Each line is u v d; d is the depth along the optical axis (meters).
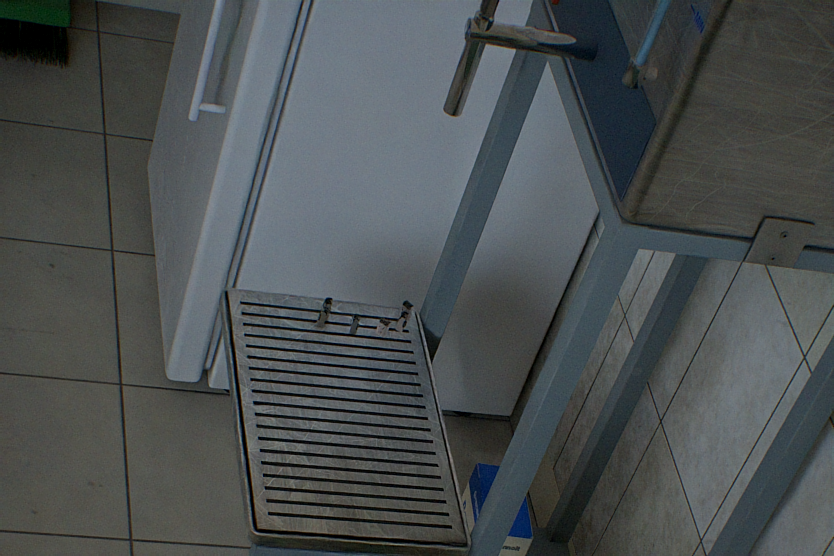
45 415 2.620
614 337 2.518
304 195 2.473
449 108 1.770
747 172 1.646
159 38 3.352
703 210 1.670
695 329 2.281
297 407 2.034
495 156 2.035
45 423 2.609
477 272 2.621
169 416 2.689
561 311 2.707
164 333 2.711
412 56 2.341
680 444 2.295
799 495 2.005
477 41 1.717
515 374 2.780
